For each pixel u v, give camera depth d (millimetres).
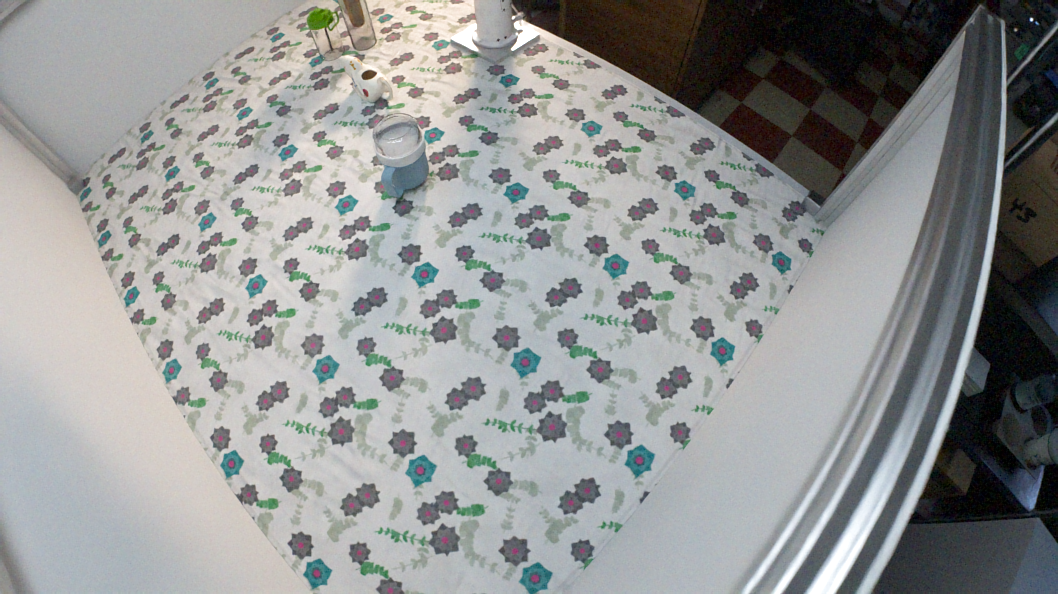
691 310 816
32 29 681
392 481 720
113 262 912
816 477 203
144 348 821
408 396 774
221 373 798
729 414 623
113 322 760
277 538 683
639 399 758
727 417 621
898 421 183
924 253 247
